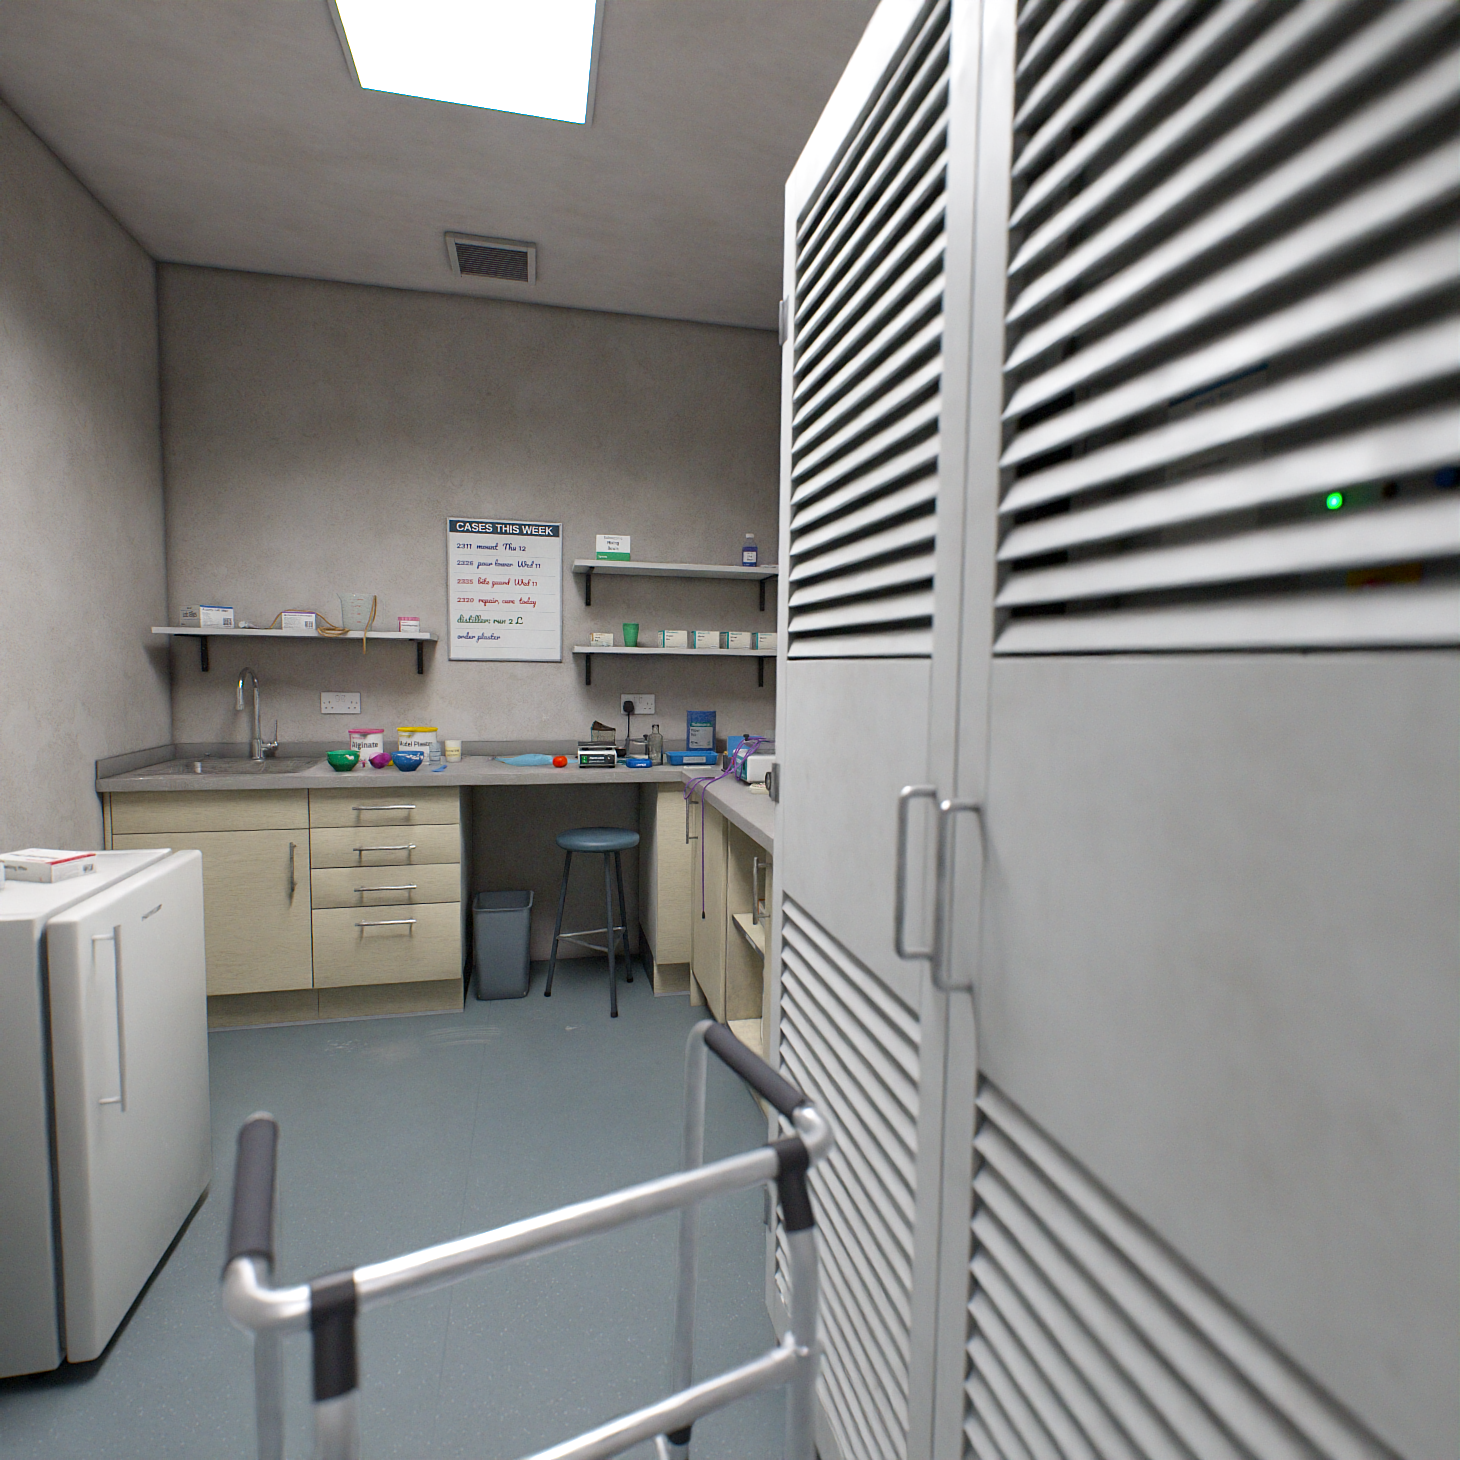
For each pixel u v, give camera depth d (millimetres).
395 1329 1613
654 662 3646
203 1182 1951
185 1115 1852
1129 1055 605
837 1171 1227
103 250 2720
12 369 2245
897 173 1365
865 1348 1121
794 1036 1412
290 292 3209
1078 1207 683
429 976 2982
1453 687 391
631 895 3701
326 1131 2287
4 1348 1446
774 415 3686
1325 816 454
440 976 2991
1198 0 1005
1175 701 561
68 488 2512
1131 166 606
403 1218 1934
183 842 2764
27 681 2306
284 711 3316
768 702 3780
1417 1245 407
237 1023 2905
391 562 3366
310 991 2953
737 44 1976
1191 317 547
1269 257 497
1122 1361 615
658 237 2874
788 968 1462
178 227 2854
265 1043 2804
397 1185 2056
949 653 867
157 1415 1423
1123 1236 617
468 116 2251
